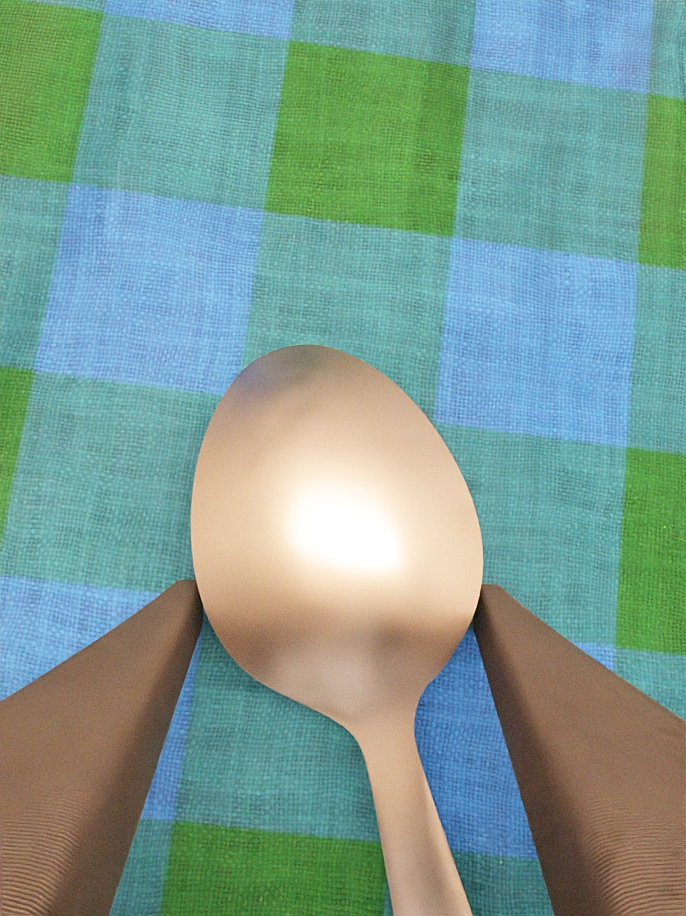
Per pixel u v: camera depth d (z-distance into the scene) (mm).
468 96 127
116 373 116
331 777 109
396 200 123
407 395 108
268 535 95
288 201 122
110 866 65
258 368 113
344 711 95
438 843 94
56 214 119
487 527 116
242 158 123
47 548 111
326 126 125
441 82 127
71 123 122
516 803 110
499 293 122
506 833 109
